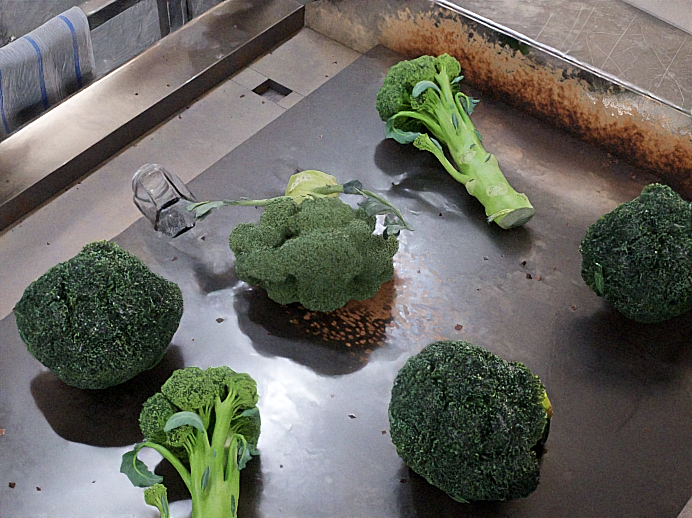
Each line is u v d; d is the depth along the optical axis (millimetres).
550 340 1027
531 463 855
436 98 1166
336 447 942
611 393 985
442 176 1182
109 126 1233
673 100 1133
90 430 950
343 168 1189
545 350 1018
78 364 919
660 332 1035
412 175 1182
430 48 1302
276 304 1053
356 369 1000
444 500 907
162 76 1297
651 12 1244
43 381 986
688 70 1169
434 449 849
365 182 1174
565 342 1025
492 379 854
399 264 1091
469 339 1026
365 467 928
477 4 1249
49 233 1158
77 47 1337
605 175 1187
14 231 1159
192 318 1040
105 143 1227
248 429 902
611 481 921
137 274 941
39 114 1252
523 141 1224
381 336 1027
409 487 915
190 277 1076
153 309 941
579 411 971
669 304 987
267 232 1002
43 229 1162
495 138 1227
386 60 1324
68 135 1221
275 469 926
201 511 840
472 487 857
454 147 1147
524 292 1068
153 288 943
